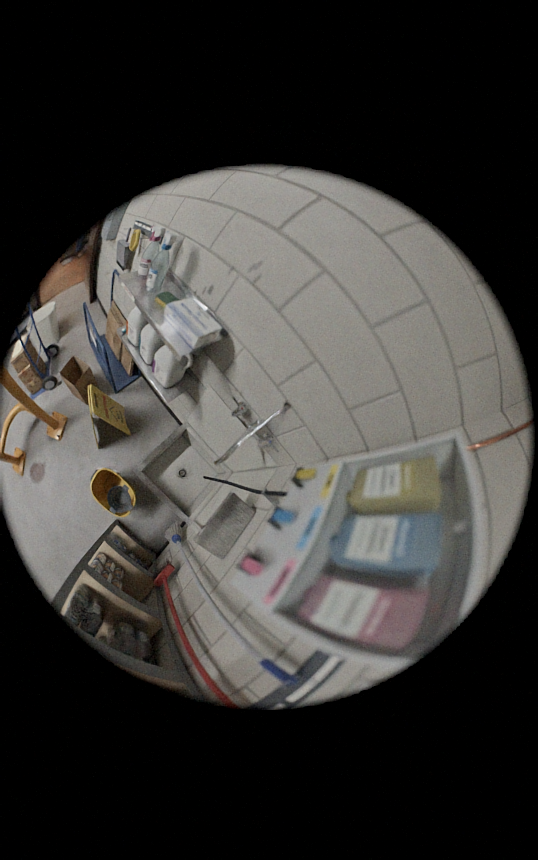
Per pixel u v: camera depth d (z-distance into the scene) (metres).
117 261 0.340
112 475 0.985
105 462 0.969
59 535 0.434
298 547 0.289
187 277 0.429
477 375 0.151
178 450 1.389
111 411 0.855
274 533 0.368
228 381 0.742
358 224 0.104
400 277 0.166
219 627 0.275
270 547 0.335
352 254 0.190
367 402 0.458
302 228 0.180
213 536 0.597
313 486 0.420
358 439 0.564
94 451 0.914
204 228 0.232
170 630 0.279
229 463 1.363
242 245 0.276
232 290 0.419
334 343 0.400
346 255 0.200
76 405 0.825
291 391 0.599
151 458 1.055
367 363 0.382
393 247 0.109
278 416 0.721
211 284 0.427
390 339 0.298
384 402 0.419
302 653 0.129
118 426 0.930
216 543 0.595
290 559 0.274
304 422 0.664
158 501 1.196
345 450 0.633
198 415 1.115
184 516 1.096
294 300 0.367
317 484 0.415
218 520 0.651
